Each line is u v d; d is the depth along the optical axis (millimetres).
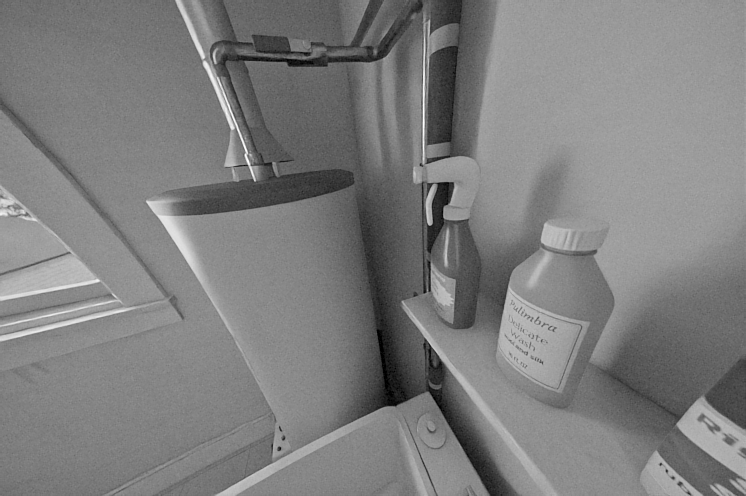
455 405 646
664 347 214
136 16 637
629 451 201
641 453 201
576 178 234
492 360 279
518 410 229
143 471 1202
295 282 473
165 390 1066
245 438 1332
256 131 503
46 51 624
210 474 1277
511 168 294
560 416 223
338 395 669
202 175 788
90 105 667
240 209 385
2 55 615
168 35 659
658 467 172
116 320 873
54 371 899
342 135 879
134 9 633
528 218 289
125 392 1011
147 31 648
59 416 969
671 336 208
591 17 208
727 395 135
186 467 1264
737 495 143
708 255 181
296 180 427
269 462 1269
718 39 165
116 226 776
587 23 211
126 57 654
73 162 697
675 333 206
